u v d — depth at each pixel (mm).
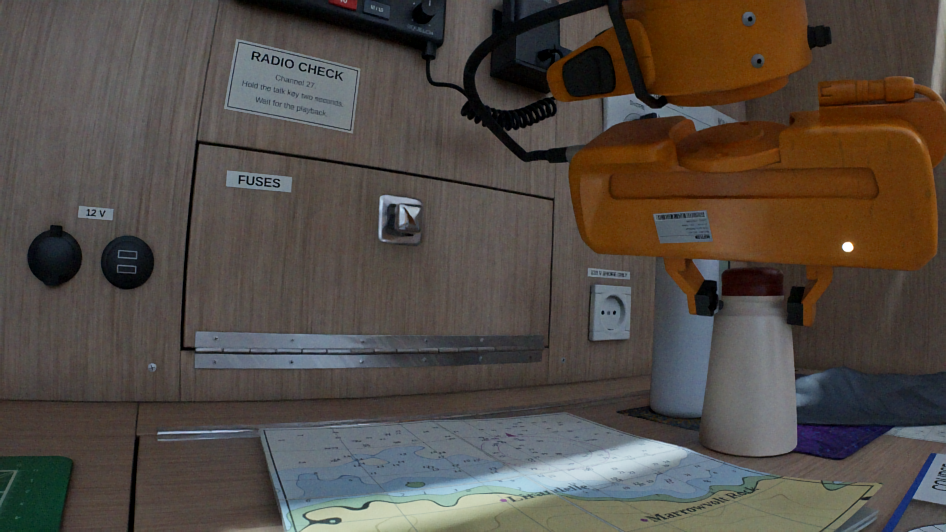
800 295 274
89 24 310
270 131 386
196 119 355
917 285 555
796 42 198
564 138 551
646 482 222
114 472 199
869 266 225
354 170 422
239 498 194
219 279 363
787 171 232
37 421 249
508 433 308
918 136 186
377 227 433
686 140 275
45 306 296
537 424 335
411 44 449
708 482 219
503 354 499
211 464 229
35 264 288
